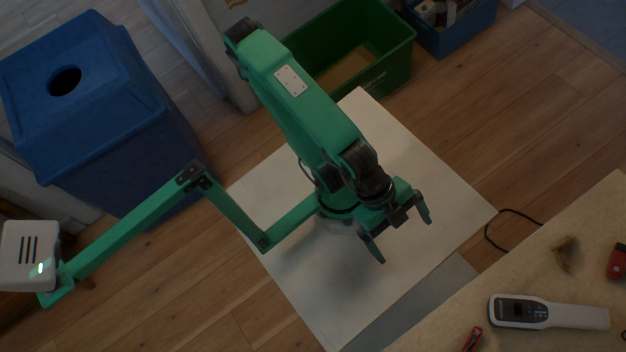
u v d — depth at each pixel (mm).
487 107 2237
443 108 2282
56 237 684
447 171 1271
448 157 2168
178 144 1919
